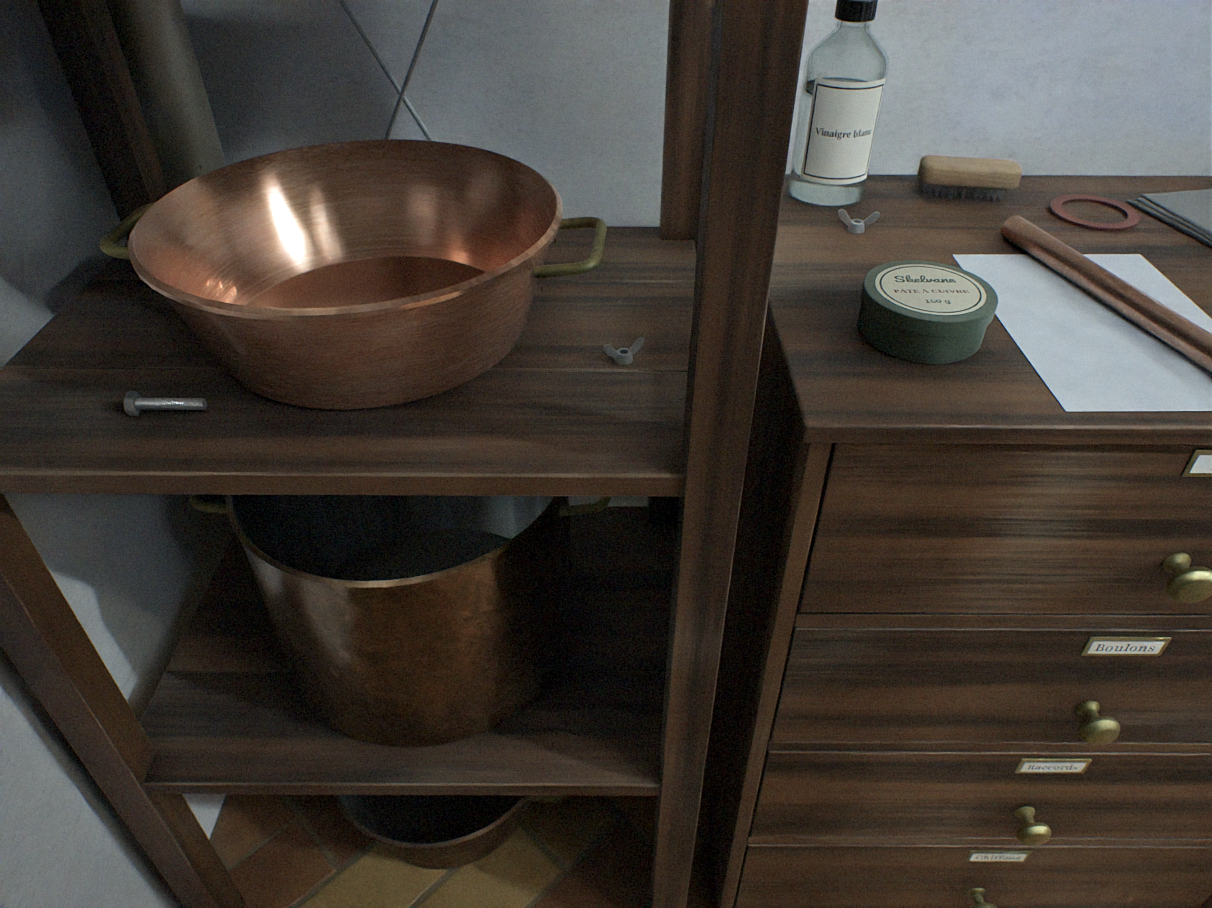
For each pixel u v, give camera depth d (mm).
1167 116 1039
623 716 946
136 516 1016
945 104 1030
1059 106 1031
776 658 734
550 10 966
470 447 640
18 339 812
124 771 859
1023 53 994
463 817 1227
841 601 688
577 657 1009
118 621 980
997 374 612
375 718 882
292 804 1247
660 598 1080
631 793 892
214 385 703
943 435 568
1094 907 1039
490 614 823
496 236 833
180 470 618
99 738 822
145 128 882
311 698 919
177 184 949
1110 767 842
